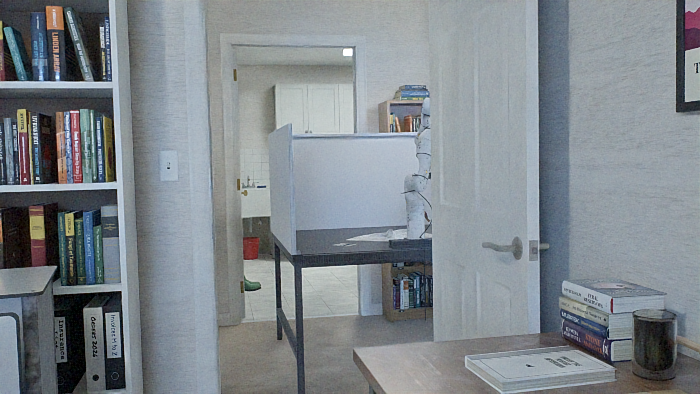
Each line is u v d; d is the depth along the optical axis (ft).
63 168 6.892
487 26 6.584
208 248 8.138
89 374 7.035
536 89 5.735
